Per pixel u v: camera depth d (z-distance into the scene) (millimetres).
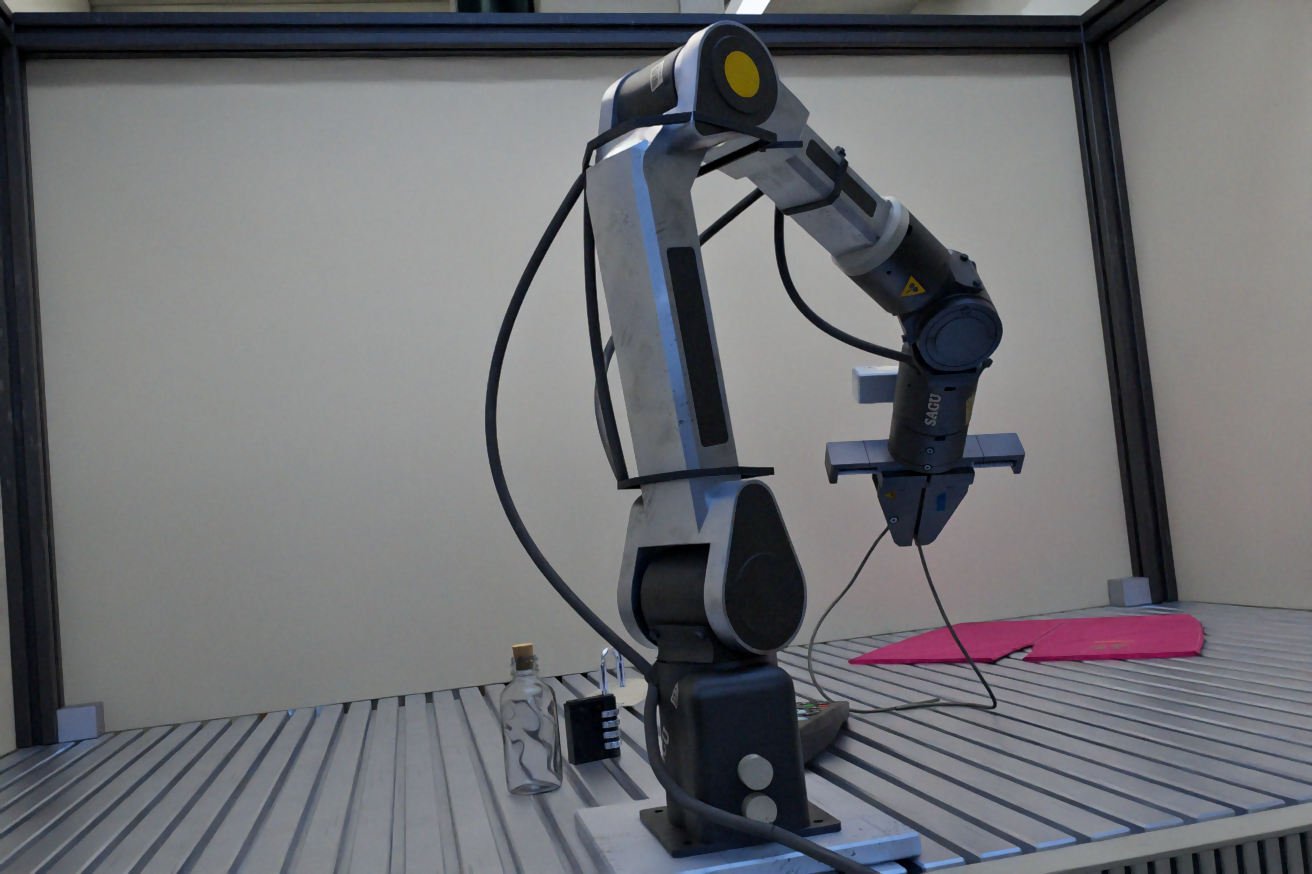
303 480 1365
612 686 1275
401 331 1405
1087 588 1579
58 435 1311
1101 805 638
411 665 1374
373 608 1370
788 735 594
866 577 1510
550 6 1672
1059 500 1581
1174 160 1502
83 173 1341
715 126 626
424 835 716
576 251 1462
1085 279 1619
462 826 729
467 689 1370
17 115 1293
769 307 1512
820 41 1517
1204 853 567
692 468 617
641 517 662
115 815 859
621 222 628
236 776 966
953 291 775
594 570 1432
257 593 1343
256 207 1380
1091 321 1616
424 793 834
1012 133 1614
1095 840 587
